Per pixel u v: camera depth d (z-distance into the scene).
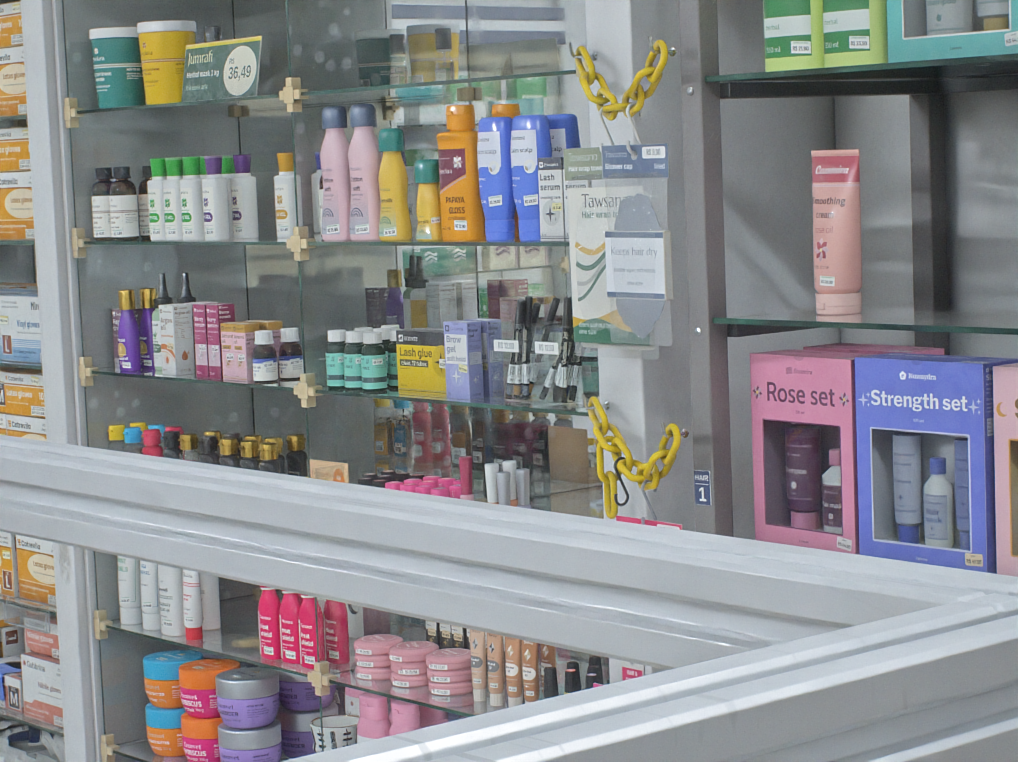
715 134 2.420
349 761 0.388
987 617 0.494
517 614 0.624
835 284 2.385
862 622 0.528
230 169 3.402
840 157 2.386
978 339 2.668
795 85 2.479
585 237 2.586
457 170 2.884
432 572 0.663
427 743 0.399
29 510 0.834
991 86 2.581
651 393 2.628
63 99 3.554
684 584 0.572
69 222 3.570
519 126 2.789
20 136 3.730
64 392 3.590
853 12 2.287
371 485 3.115
